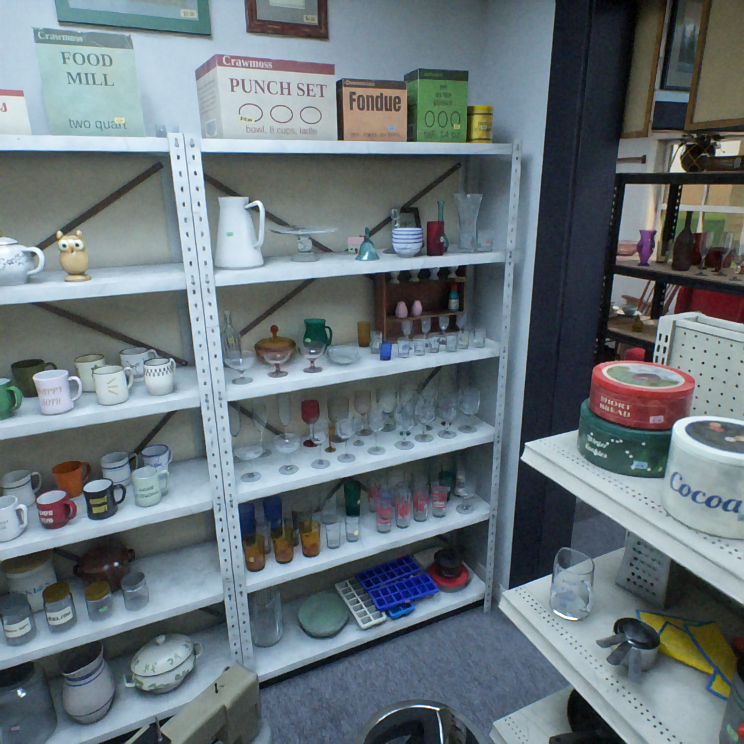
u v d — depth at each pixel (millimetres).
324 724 1971
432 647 2286
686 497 844
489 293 2256
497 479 2259
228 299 1913
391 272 2060
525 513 2221
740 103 1466
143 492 1701
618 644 1041
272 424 2119
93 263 1709
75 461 1807
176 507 1717
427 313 2193
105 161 1646
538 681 2128
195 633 2228
